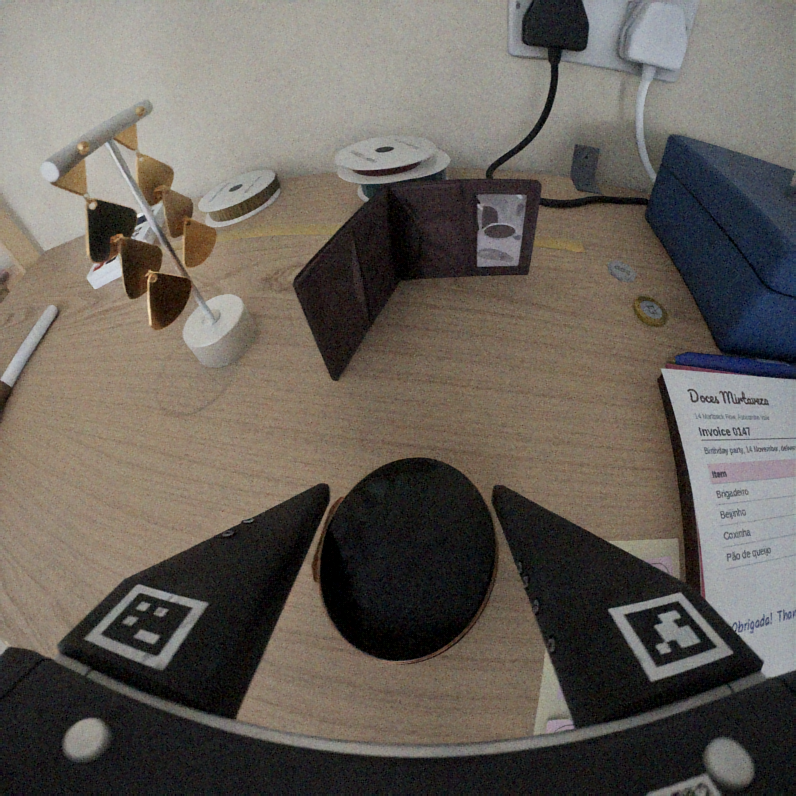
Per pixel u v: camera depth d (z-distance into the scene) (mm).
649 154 229
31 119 230
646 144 222
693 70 152
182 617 51
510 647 106
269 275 225
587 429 145
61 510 152
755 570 87
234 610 57
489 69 208
